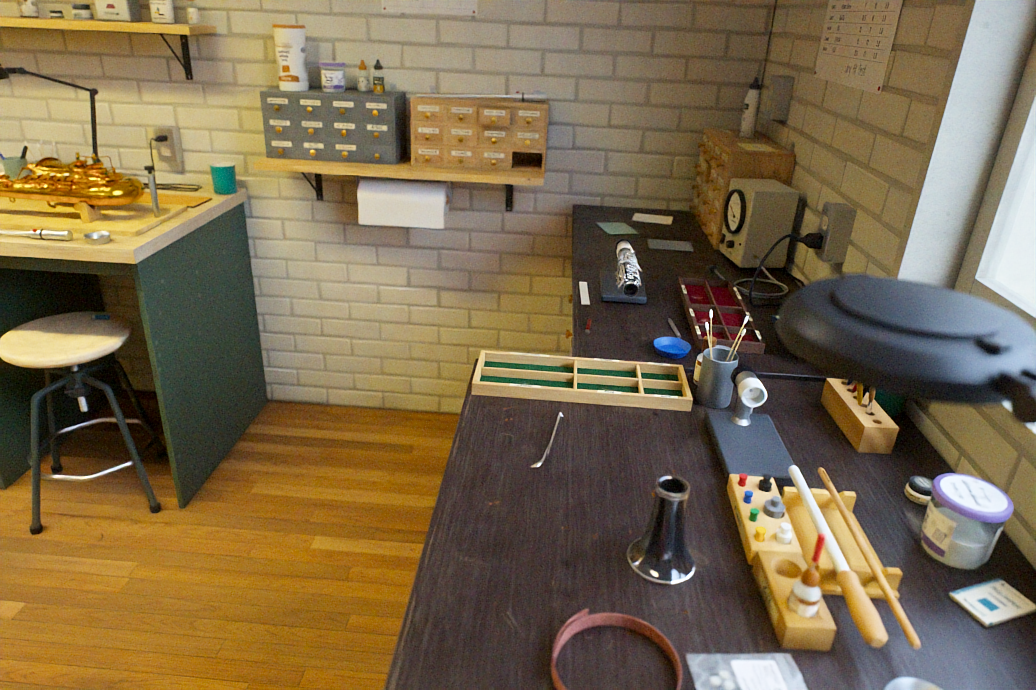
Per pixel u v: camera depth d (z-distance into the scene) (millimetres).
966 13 1099
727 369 1138
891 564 847
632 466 1010
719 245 1965
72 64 2368
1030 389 433
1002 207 1149
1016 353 466
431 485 2395
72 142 2480
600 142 2342
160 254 2002
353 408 2828
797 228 1809
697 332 1394
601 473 992
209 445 2375
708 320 1496
